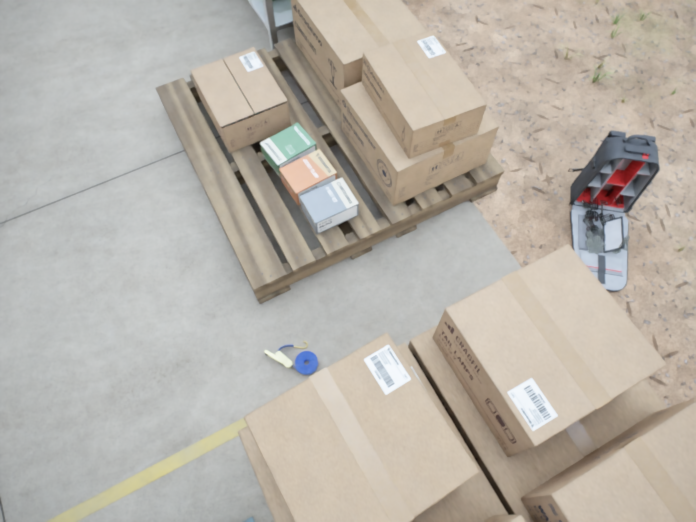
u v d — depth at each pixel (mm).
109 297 2118
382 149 1972
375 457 1170
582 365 1265
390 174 2003
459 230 2259
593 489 1141
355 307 2098
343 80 2174
